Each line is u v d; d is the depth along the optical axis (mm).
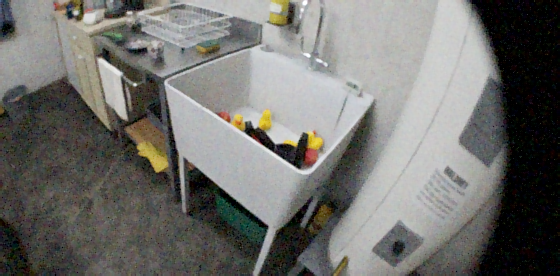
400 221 619
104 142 1995
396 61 842
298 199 778
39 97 2486
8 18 1630
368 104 932
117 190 1668
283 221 869
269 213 875
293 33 1158
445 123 439
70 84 2666
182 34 1350
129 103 1277
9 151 1860
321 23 947
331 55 997
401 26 751
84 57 1684
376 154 1108
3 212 1412
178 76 1009
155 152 1696
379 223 711
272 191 796
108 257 1316
